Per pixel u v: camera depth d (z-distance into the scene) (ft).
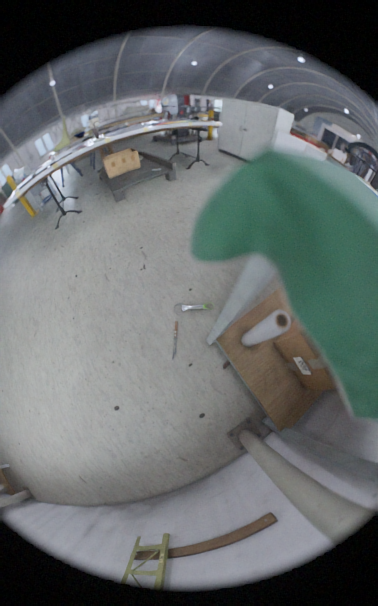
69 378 2.653
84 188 5.688
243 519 0.632
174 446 2.220
